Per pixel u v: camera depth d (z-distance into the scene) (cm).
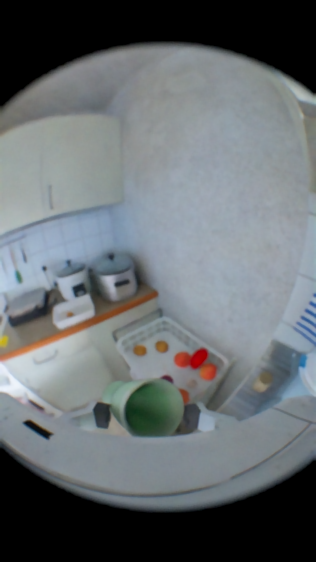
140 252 89.2
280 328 34.0
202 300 60.1
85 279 81.9
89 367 73.0
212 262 49.9
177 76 17.3
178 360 59.0
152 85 26.9
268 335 38.8
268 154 21.5
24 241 72.4
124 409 6.0
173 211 56.1
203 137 32.0
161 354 70.1
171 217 58.2
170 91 25.7
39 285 88.9
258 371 35.0
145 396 9.7
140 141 53.4
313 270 23.1
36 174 44.1
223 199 38.0
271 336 37.9
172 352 70.9
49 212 58.2
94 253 113.0
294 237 25.8
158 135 44.1
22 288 79.1
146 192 65.0
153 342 77.9
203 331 65.8
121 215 94.6
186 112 29.5
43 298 66.7
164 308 88.3
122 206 89.4
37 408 44.0
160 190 57.2
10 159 27.2
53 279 96.0
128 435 64.0
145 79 25.0
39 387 50.8
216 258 48.0
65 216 88.2
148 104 36.9
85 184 65.1
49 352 54.5
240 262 41.2
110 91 36.6
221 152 30.9
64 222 89.3
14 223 46.0
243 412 24.2
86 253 108.6
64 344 59.7
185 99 25.6
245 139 23.5
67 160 52.0
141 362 65.8
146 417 8.1
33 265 82.1
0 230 40.7
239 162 28.7
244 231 36.8
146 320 91.2
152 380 8.2
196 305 64.1
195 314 66.6
